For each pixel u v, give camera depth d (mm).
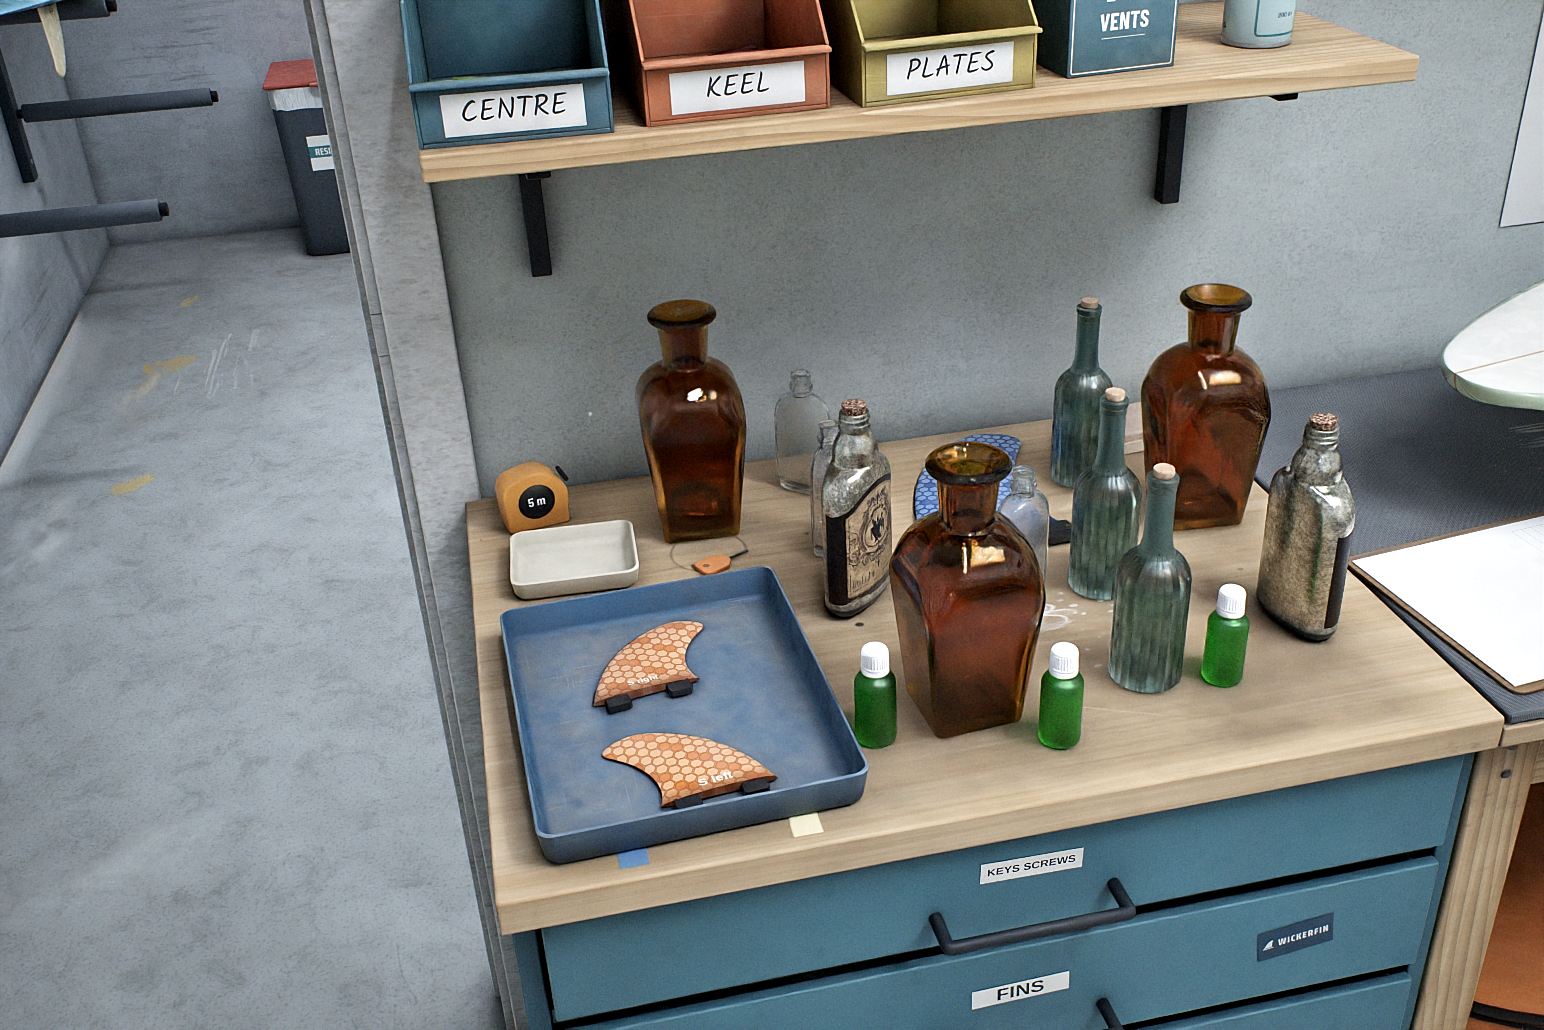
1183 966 1276
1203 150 1577
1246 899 1257
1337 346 1734
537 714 1242
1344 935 1303
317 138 4472
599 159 1163
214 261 4651
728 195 1488
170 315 4267
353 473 3373
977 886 1176
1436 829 1262
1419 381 1729
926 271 1575
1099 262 1614
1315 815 1221
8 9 2593
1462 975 1390
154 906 2201
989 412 1674
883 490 1322
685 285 1523
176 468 3431
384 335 1478
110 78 4587
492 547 1488
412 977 2060
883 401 1638
